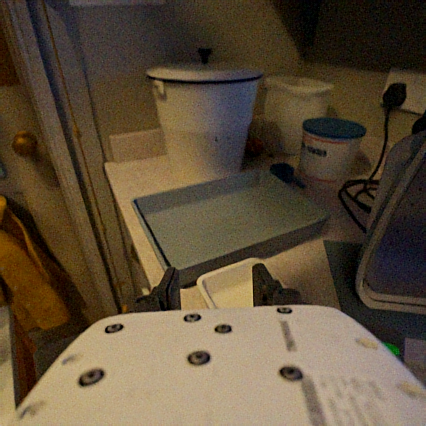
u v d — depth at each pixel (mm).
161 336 83
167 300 142
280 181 587
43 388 66
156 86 544
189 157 626
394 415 51
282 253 468
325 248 474
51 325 968
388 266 330
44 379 70
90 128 718
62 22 587
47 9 566
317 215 511
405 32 616
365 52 710
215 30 730
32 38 563
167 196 556
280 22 796
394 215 306
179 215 557
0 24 614
